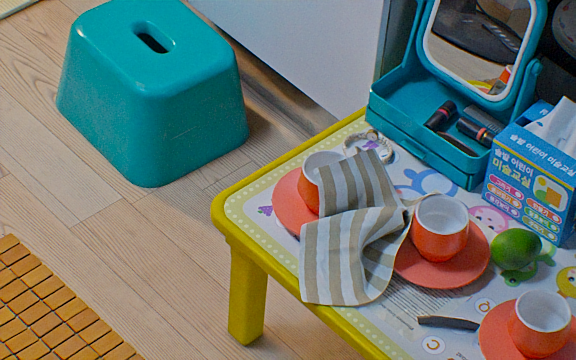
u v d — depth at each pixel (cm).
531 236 213.6
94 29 261.3
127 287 245.5
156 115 253.3
